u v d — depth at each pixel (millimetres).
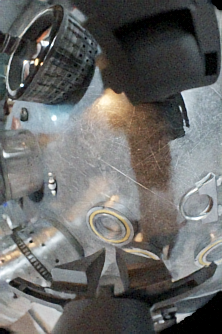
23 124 375
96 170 215
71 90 209
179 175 128
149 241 161
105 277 240
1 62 1228
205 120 94
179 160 126
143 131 154
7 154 241
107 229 217
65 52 130
